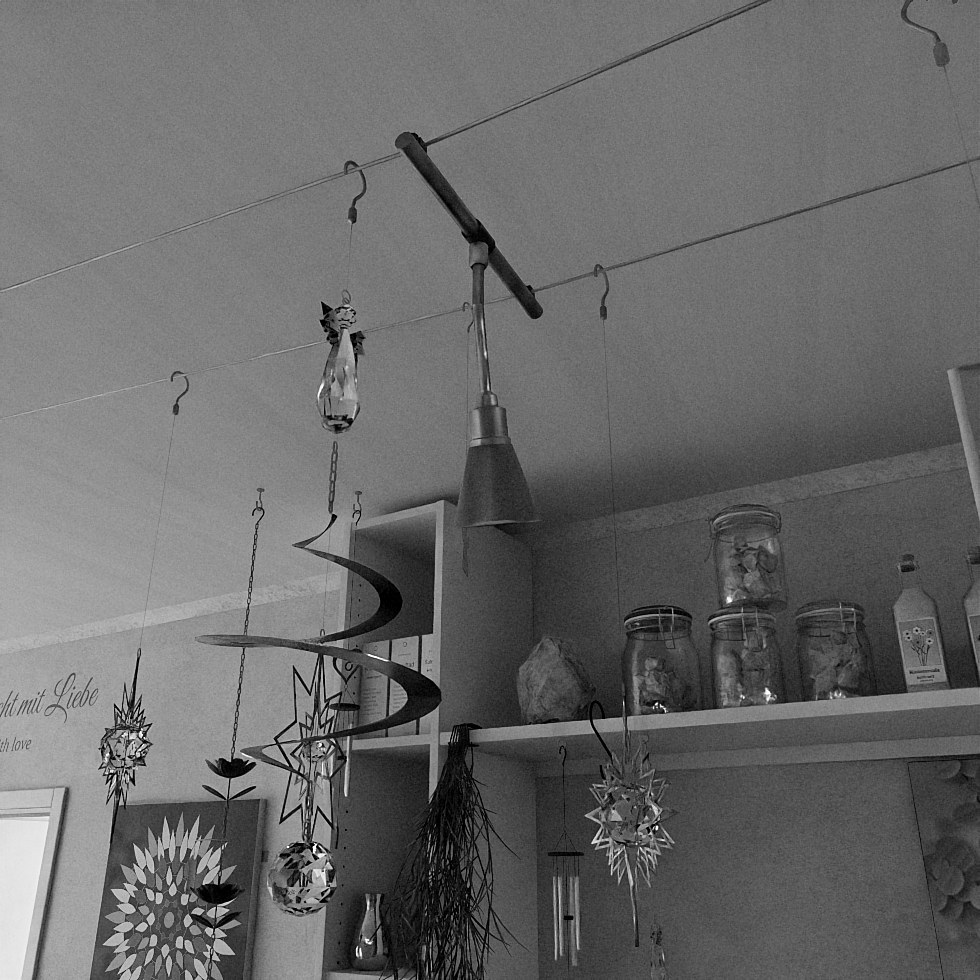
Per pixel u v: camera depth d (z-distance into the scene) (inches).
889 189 40.02
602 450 65.38
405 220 42.05
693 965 63.20
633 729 56.65
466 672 68.85
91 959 95.05
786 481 70.05
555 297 47.73
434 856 58.72
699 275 45.91
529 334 51.08
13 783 112.21
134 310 48.98
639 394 57.57
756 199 40.65
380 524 74.27
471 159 38.39
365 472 69.20
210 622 102.16
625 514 76.78
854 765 61.81
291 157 38.32
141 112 36.05
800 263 44.97
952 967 54.12
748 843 63.85
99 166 38.85
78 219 42.06
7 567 91.83
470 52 33.33
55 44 33.06
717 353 52.91
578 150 37.89
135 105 35.71
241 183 39.80
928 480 65.24
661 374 55.20
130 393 57.66
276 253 44.36
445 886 58.05
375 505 75.58
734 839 64.44
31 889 136.00
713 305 48.37
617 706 72.49
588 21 32.09
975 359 53.45
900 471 66.23
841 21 32.05
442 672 66.22
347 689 71.22
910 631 52.32
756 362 53.85
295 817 86.51
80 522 79.59
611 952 66.50
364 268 45.46
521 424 61.55
